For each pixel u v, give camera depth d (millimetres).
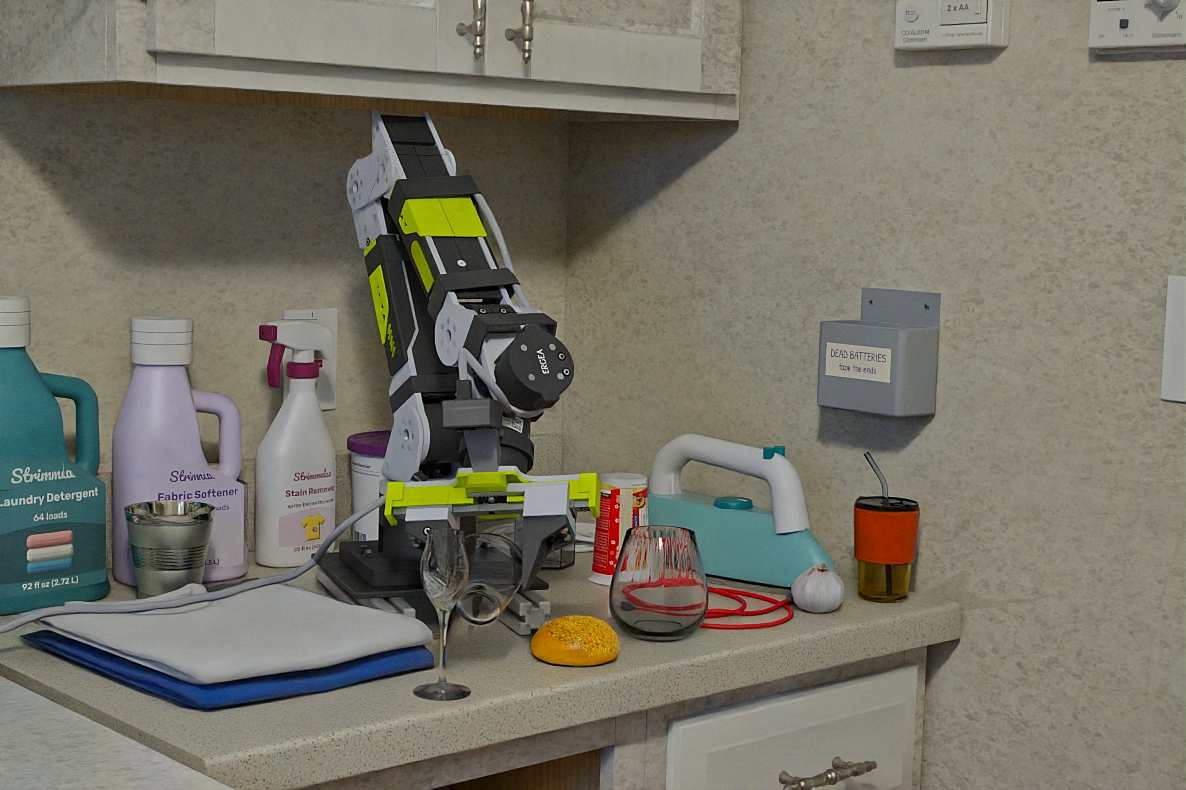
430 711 1460
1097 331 1785
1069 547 1822
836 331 1941
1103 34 1734
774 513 1930
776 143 2075
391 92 1771
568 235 2341
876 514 1874
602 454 2316
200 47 1608
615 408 2294
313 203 2088
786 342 2080
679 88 1994
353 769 1410
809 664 1754
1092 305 1788
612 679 1584
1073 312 1804
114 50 1582
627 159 2254
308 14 1677
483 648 1662
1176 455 1730
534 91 1887
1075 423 1809
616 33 1926
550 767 1743
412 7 1754
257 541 1980
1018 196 1843
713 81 2027
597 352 2312
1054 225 1815
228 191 2014
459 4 1788
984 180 1872
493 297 1715
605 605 1846
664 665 1627
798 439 2075
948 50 1896
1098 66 1769
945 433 1925
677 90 1994
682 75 1995
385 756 1429
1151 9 1696
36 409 1731
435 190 1768
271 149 2045
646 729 1668
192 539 1758
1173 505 1735
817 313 2044
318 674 1515
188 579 1768
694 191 2173
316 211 2092
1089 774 1819
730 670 1681
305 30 1677
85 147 1899
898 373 1885
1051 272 1820
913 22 1885
